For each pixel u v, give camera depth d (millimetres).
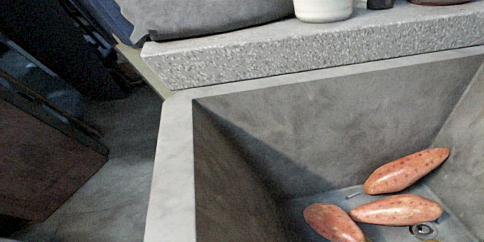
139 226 1131
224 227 151
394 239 383
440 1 250
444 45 264
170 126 176
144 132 1666
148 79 1090
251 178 309
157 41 220
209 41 213
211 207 145
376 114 284
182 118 183
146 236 113
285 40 216
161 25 203
